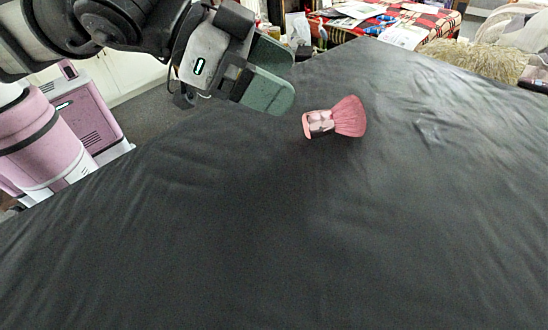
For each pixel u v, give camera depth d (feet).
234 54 0.708
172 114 6.115
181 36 0.713
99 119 3.066
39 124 1.954
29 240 0.831
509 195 0.809
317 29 5.828
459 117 1.138
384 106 1.238
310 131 1.031
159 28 0.694
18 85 1.902
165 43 0.732
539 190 0.810
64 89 2.630
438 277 0.651
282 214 0.854
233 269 0.729
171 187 0.974
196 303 0.662
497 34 4.211
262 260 0.744
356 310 0.619
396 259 0.705
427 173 0.919
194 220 0.860
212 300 0.667
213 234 0.818
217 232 0.822
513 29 3.887
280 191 0.923
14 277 0.734
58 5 0.681
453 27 5.663
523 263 0.645
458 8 9.437
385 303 0.622
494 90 1.287
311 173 0.970
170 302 0.666
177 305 0.659
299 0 9.013
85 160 2.476
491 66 2.463
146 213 0.893
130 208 0.913
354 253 0.734
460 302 0.597
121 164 1.091
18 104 1.817
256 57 0.995
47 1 0.691
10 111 1.748
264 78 0.760
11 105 1.806
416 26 5.086
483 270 0.646
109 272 0.734
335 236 0.780
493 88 1.302
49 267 0.752
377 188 0.894
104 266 0.749
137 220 0.873
